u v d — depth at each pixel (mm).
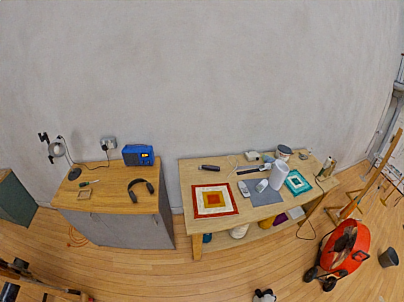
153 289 873
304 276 900
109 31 523
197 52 787
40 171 873
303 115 1264
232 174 1117
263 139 1330
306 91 1099
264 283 959
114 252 1110
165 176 1333
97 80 702
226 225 753
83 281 659
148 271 1034
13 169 650
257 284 961
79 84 658
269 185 1024
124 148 979
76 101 718
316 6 520
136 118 960
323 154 1798
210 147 1253
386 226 936
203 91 963
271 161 1255
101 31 498
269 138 1339
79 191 726
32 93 464
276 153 1314
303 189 968
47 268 519
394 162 1821
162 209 945
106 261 982
